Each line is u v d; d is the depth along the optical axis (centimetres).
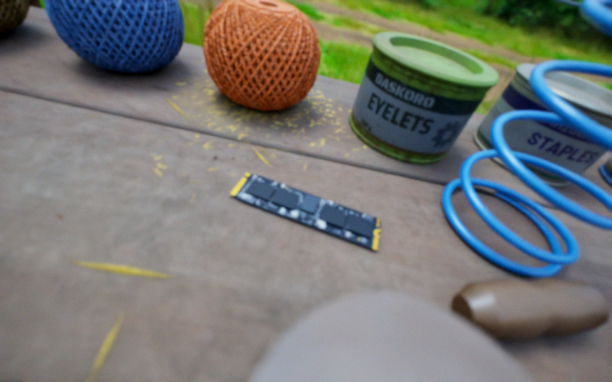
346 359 5.6
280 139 19.1
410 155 19.8
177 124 18.1
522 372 6.2
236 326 9.9
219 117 19.6
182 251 11.6
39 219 11.3
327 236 13.8
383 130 19.4
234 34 16.5
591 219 11.4
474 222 16.9
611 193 23.3
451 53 21.3
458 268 14.0
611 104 21.3
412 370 5.7
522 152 21.3
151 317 9.6
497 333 10.3
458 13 829.3
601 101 21.5
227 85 18.5
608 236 18.7
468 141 25.0
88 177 13.4
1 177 12.4
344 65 287.6
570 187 22.6
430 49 21.8
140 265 10.8
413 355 5.9
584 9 10.5
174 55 21.7
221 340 9.5
